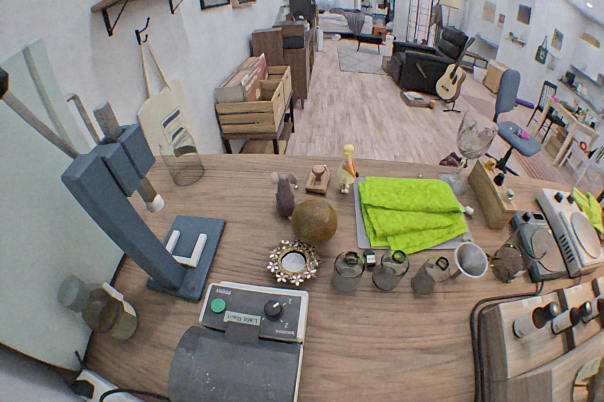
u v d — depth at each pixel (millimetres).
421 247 376
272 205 469
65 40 344
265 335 237
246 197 487
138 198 505
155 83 811
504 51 2993
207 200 487
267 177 523
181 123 994
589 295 193
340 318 318
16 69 118
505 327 223
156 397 232
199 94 1183
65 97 235
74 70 418
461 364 242
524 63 2553
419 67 2545
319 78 3298
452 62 2400
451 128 2305
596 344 87
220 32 1273
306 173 526
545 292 275
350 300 335
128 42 597
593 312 147
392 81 3236
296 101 2756
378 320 310
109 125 198
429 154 1982
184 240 405
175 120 949
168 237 410
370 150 2035
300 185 501
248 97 1337
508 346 203
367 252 381
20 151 160
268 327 241
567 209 344
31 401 85
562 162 1770
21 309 147
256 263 386
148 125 782
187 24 915
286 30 1896
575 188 438
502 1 3024
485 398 193
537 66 2457
